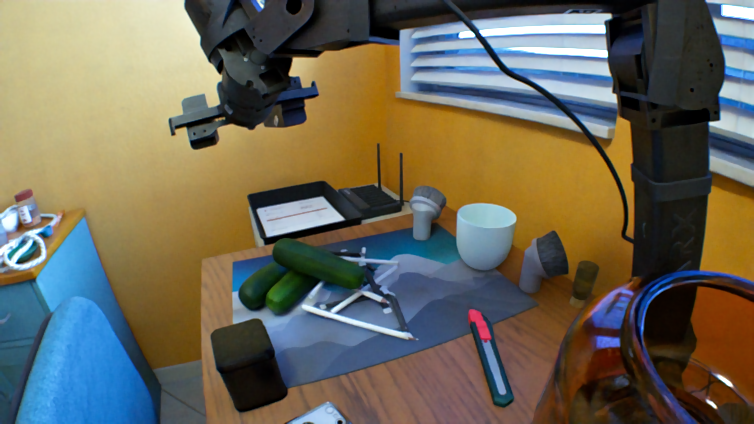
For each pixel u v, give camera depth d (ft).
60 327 0.771
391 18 0.652
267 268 1.751
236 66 0.785
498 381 1.177
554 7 0.577
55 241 2.012
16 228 2.190
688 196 0.573
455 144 2.837
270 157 3.495
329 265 1.634
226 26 0.739
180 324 3.643
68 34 2.120
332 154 3.787
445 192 3.120
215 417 1.053
